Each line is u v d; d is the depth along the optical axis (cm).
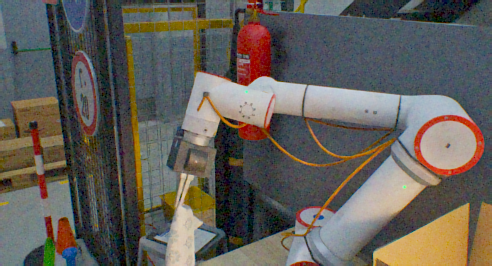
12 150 365.8
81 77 203.0
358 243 91.9
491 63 91.0
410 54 106.5
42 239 294.8
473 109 95.9
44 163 386.8
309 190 147.2
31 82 467.9
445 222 80.3
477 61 93.4
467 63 95.2
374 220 88.9
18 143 378.4
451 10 343.0
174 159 96.0
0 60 425.8
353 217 90.7
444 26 98.1
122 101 189.3
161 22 238.7
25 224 313.3
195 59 311.5
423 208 111.0
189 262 103.0
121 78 186.4
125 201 205.1
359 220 89.9
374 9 299.4
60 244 206.3
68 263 178.2
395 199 86.4
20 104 420.3
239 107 94.0
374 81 116.9
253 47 139.8
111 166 195.4
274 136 158.4
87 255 277.5
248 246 138.3
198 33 299.5
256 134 149.3
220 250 214.1
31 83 468.1
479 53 92.7
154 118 561.4
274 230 228.3
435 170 81.1
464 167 79.6
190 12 526.7
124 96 189.3
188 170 96.6
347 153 129.7
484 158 95.7
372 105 97.0
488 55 91.3
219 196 205.3
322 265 93.4
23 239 294.8
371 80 117.7
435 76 102.0
